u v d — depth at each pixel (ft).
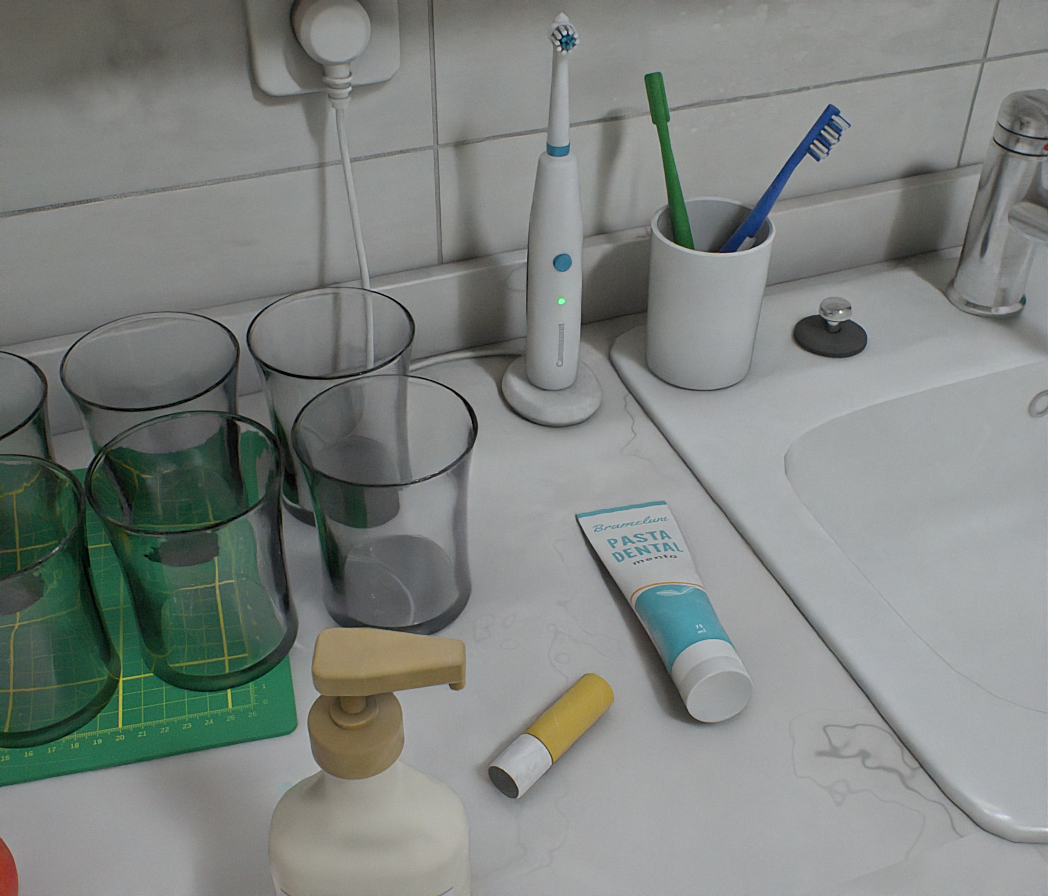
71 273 2.381
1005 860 1.787
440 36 2.376
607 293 2.821
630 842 1.801
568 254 2.375
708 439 2.489
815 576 2.192
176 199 2.372
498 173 2.600
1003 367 2.714
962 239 3.143
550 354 2.508
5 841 1.788
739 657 2.078
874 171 2.979
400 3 2.309
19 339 2.420
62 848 1.780
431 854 1.487
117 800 1.844
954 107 2.955
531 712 1.982
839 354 2.706
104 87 2.201
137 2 2.138
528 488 2.405
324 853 1.473
